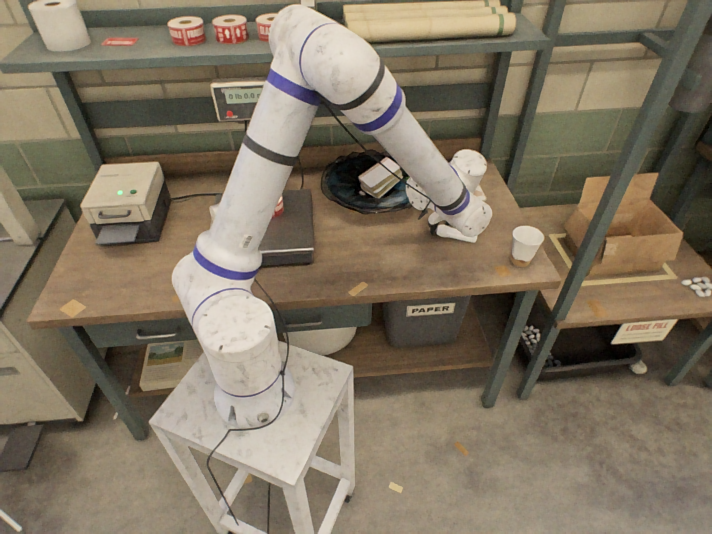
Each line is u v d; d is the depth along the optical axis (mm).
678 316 1776
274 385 1096
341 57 788
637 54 1823
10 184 1620
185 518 1801
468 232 1243
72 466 1950
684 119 1976
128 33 1504
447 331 2047
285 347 1300
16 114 1760
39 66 1345
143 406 2142
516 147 1979
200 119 1800
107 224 1571
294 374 1237
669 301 1815
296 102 921
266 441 1107
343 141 1959
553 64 1818
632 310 1784
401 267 1532
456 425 2059
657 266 1914
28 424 1928
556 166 2150
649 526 1765
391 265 1539
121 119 1772
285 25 894
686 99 1488
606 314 1771
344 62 788
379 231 1665
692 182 2173
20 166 1905
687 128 1991
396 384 2209
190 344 2078
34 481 1909
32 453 1829
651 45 1651
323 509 1817
